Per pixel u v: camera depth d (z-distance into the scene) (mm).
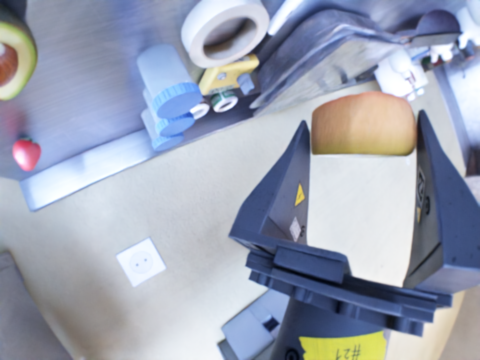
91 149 379
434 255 62
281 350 85
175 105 232
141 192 437
